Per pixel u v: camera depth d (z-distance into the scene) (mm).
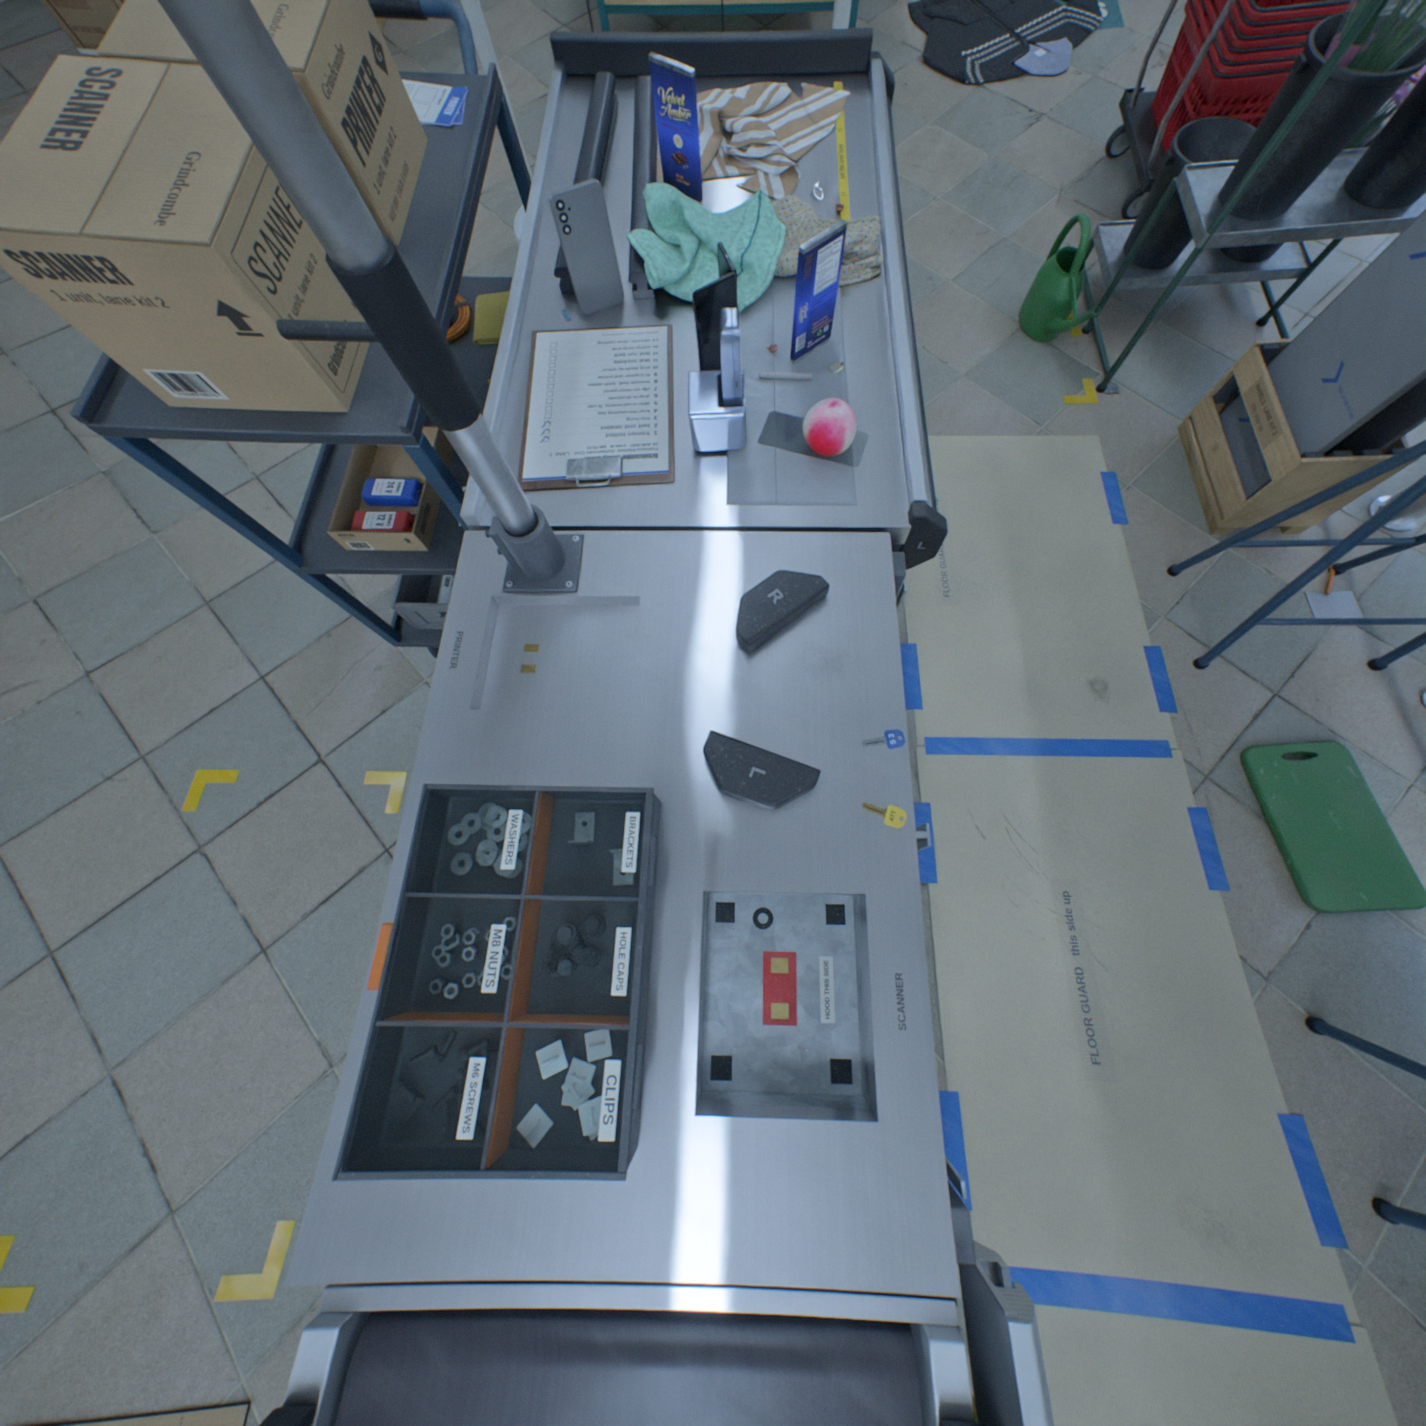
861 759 695
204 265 680
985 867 1463
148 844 1529
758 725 712
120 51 809
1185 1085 1298
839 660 740
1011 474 1890
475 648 756
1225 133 1810
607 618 796
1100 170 2409
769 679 733
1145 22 2727
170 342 772
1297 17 1823
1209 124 1804
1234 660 1651
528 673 769
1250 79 1933
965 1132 1272
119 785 1585
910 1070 582
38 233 666
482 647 758
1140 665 1648
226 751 1612
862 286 983
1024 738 1578
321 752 1606
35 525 1884
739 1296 526
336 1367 515
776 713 717
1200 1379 1148
